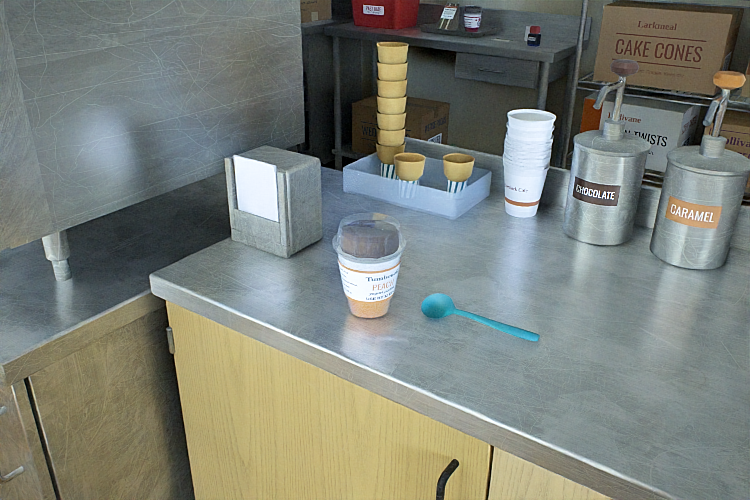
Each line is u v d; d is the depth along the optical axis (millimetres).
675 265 1019
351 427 865
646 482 620
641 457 649
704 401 727
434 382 752
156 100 1041
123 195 1036
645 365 786
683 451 657
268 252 1041
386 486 868
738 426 691
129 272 1063
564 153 2850
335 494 940
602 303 914
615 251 1061
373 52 3644
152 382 1080
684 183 968
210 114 1140
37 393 909
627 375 768
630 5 2598
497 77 2904
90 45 927
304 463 956
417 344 819
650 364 787
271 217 1014
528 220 1168
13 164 881
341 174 1489
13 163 880
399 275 980
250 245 1060
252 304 901
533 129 1097
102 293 1002
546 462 674
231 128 1189
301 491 987
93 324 943
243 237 1062
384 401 811
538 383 752
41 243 1154
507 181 1162
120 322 982
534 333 828
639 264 1021
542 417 700
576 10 3036
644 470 634
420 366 779
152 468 1132
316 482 956
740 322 874
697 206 966
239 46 1154
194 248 1143
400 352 804
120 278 1045
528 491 729
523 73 2830
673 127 2623
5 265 1079
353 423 860
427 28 3168
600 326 861
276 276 973
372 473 875
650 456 651
